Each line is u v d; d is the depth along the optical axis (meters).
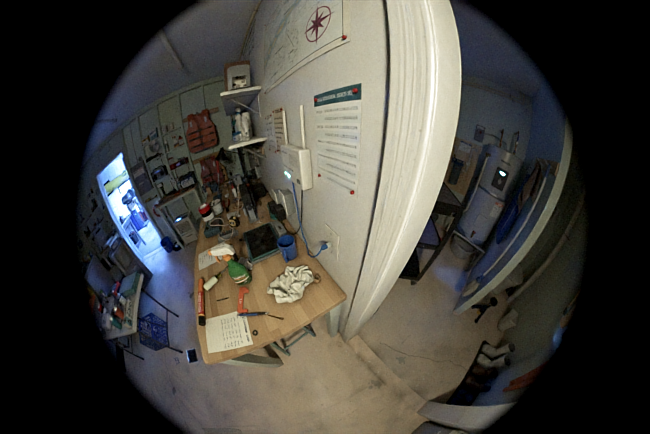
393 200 0.205
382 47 0.105
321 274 0.620
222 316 0.425
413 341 0.964
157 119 0.810
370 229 0.291
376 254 0.284
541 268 0.482
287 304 0.506
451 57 0.076
